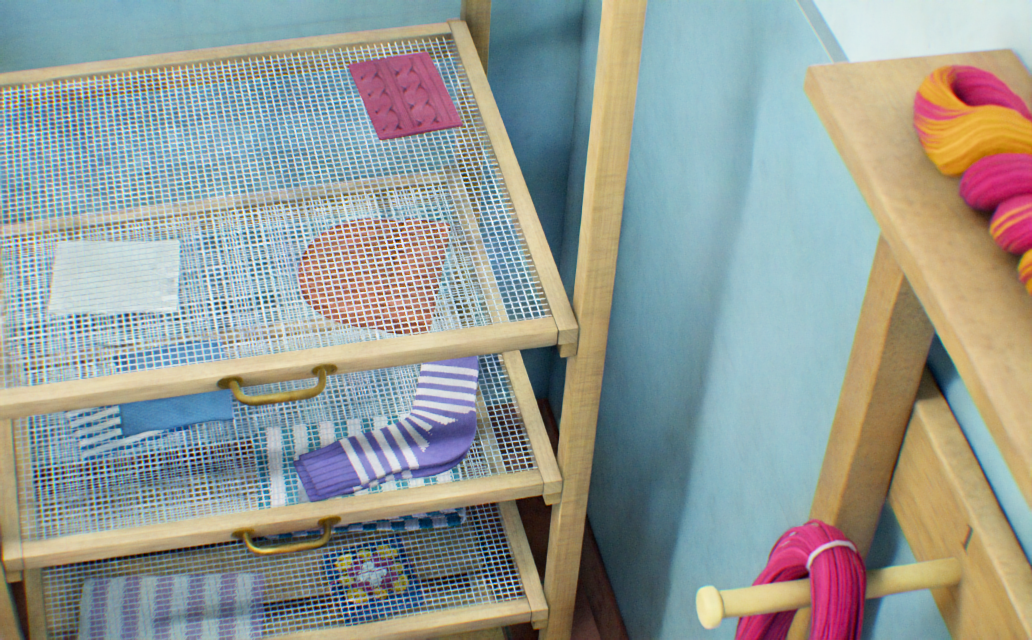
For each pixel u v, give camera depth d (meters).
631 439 2.529
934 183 1.205
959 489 1.449
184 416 2.162
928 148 1.190
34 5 2.269
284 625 2.626
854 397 1.519
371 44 2.286
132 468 2.884
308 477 2.099
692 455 2.258
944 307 1.124
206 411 2.168
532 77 2.540
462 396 2.187
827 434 1.802
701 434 2.211
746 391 2.028
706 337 2.143
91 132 2.428
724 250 2.038
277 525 2.062
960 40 1.406
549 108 2.585
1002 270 1.150
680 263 2.205
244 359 1.896
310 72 2.240
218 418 2.161
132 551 2.036
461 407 2.175
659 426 2.385
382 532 2.753
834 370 1.763
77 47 2.329
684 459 2.294
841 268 1.712
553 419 2.971
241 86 2.435
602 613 2.787
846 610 1.396
